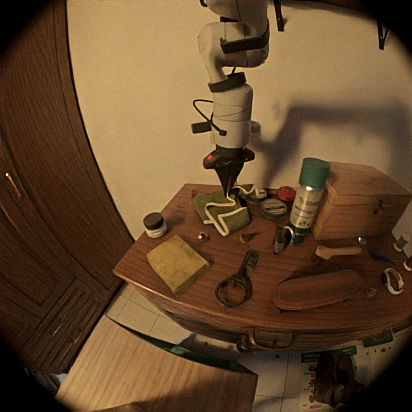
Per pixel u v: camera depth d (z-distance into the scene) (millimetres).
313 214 238
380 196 191
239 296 220
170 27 301
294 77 303
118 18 287
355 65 202
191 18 272
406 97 154
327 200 249
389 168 295
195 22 279
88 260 720
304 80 297
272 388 365
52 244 508
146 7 257
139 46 357
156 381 149
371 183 218
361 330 159
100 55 395
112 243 918
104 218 854
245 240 316
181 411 100
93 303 705
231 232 347
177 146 553
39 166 436
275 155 454
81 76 470
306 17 181
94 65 427
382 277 151
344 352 383
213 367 175
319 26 183
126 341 215
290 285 181
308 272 228
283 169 469
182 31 305
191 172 599
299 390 309
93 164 742
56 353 342
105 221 862
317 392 249
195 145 528
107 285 846
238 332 323
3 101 200
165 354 199
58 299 484
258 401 319
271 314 182
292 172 463
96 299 733
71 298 562
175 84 420
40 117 388
